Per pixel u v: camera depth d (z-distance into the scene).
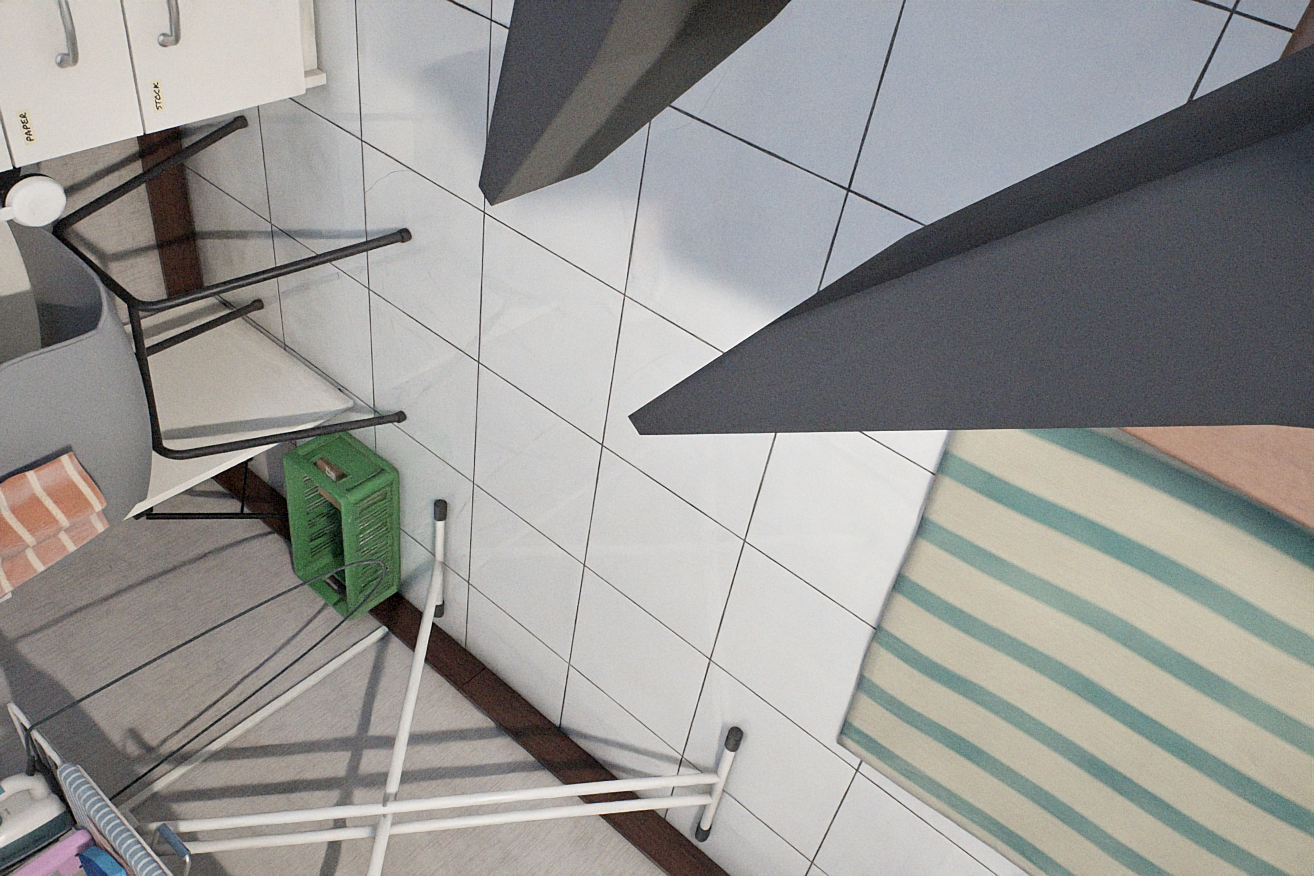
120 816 1.572
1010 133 1.064
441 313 1.856
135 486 1.729
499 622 2.224
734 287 1.388
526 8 0.055
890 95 1.129
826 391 0.052
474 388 1.894
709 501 1.611
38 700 2.150
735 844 1.999
